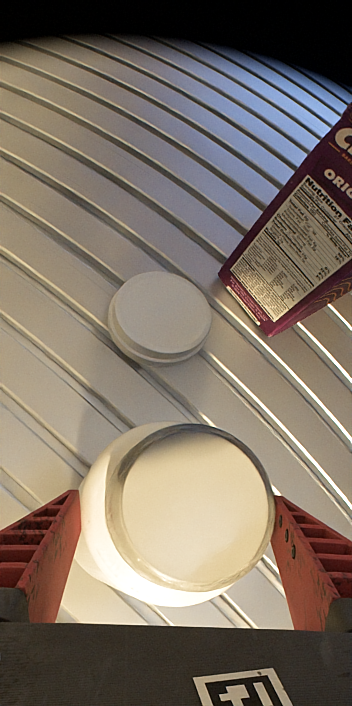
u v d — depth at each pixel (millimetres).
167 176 309
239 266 287
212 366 341
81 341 318
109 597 343
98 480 193
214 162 303
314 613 129
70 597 340
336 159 152
